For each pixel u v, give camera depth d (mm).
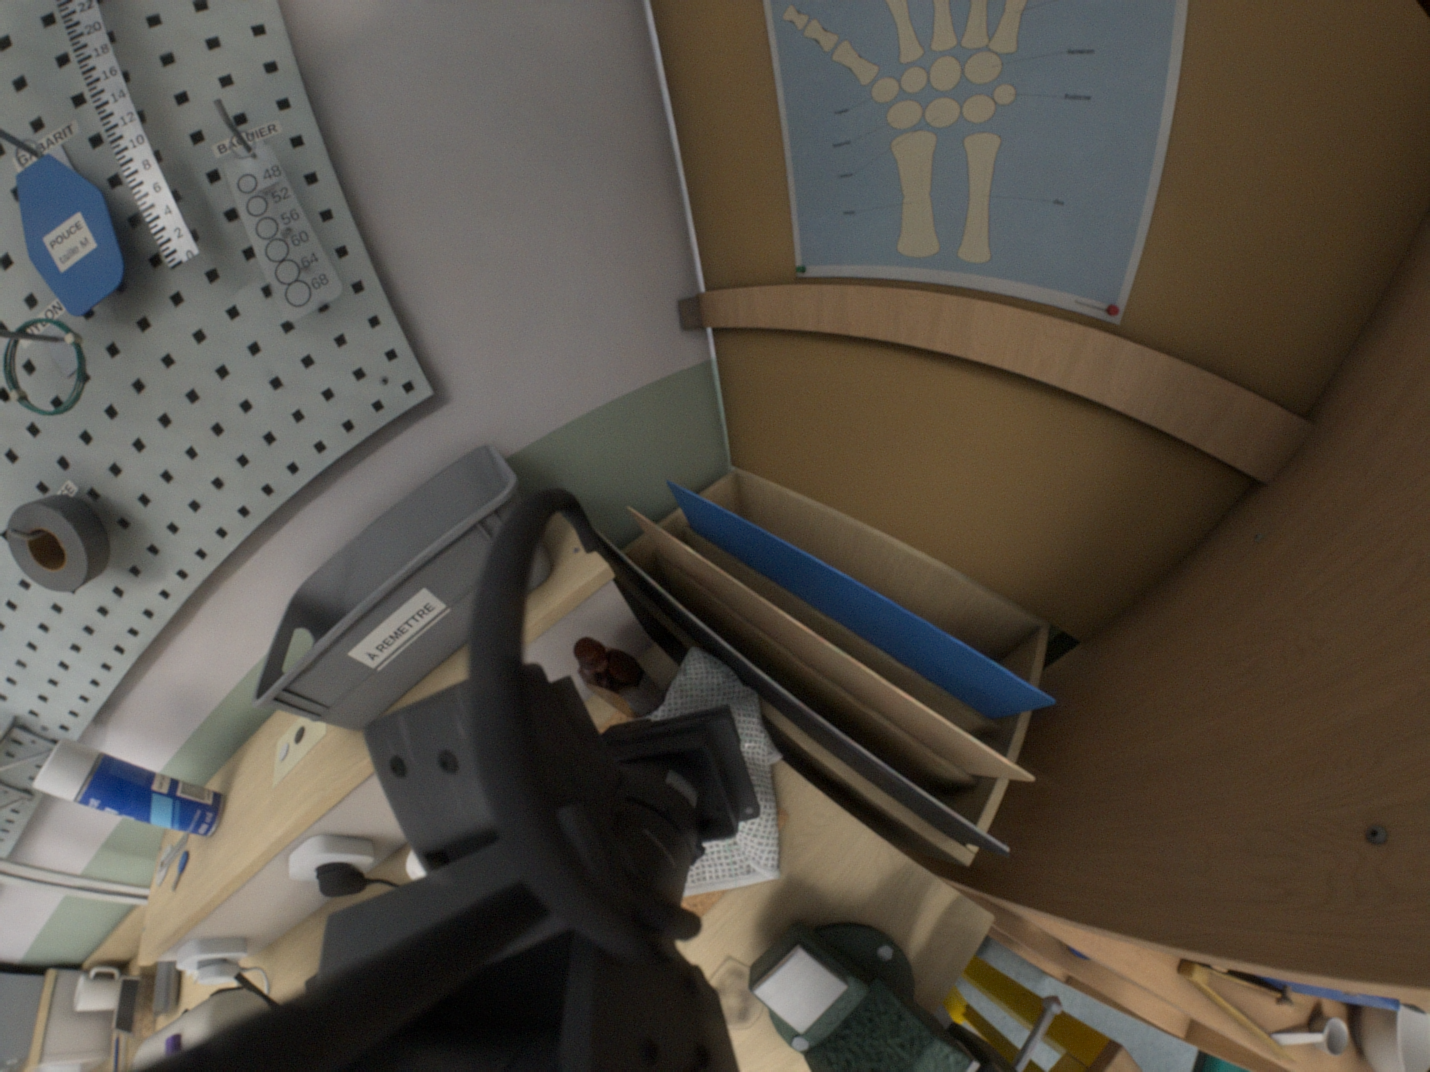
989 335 197
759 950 144
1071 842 112
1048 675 310
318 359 145
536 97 136
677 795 119
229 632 138
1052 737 227
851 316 290
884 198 185
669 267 371
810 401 431
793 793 244
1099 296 110
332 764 145
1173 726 82
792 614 502
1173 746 75
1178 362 78
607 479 486
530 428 363
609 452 466
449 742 52
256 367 104
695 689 302
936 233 178
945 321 221
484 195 180
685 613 318
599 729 315
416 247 169
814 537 601
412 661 193
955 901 134
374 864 172
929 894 146
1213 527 94
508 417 336
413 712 52
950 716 328
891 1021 57
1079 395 167
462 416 294
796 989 91
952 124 98
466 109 110
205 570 105
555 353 337
